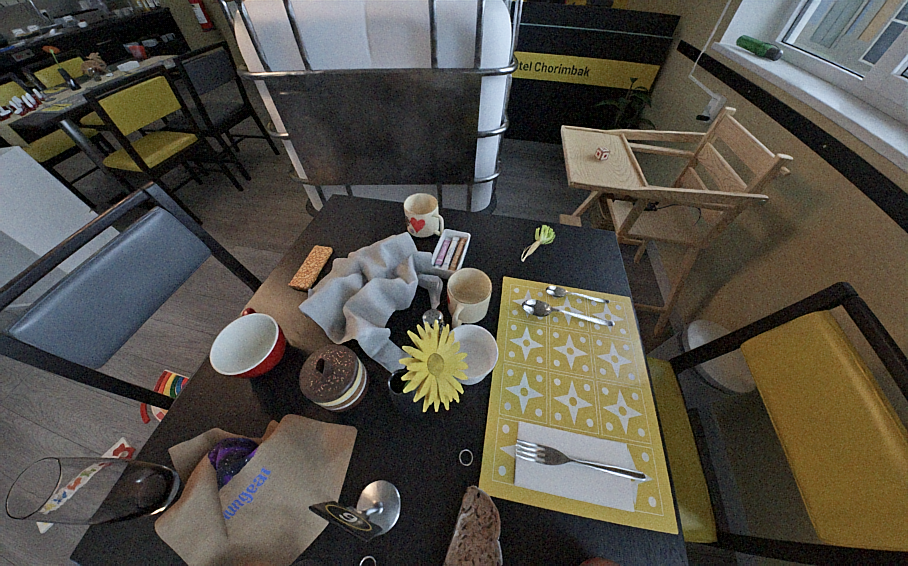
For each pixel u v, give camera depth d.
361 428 0.405
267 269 1.554
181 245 0.696
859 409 0.379
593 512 0.338
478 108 0.950
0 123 1.238
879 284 0.588
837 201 0.705
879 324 0.389
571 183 0.828
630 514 0.335
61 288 0.494
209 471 0.315
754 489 0.803
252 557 0.307
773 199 0.909
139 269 0.614
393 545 0.321
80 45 2.541
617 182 0.841
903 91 0.669
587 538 0.325
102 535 0.311
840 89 0.863
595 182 0.839
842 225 0.687
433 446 0.391
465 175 1.164
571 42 1.722
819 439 0.419
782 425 0.479
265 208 1.909
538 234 0.654
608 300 0.543
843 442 0.387
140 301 0.620
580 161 0.919
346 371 0.385
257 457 0.299
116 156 1.517
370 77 0.870
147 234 0.623
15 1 2.308
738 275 1.015
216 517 0.310
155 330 1.299
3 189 0.975
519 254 0.631
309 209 1.381
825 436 0.412
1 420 1.002
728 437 0.937
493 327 0.513
